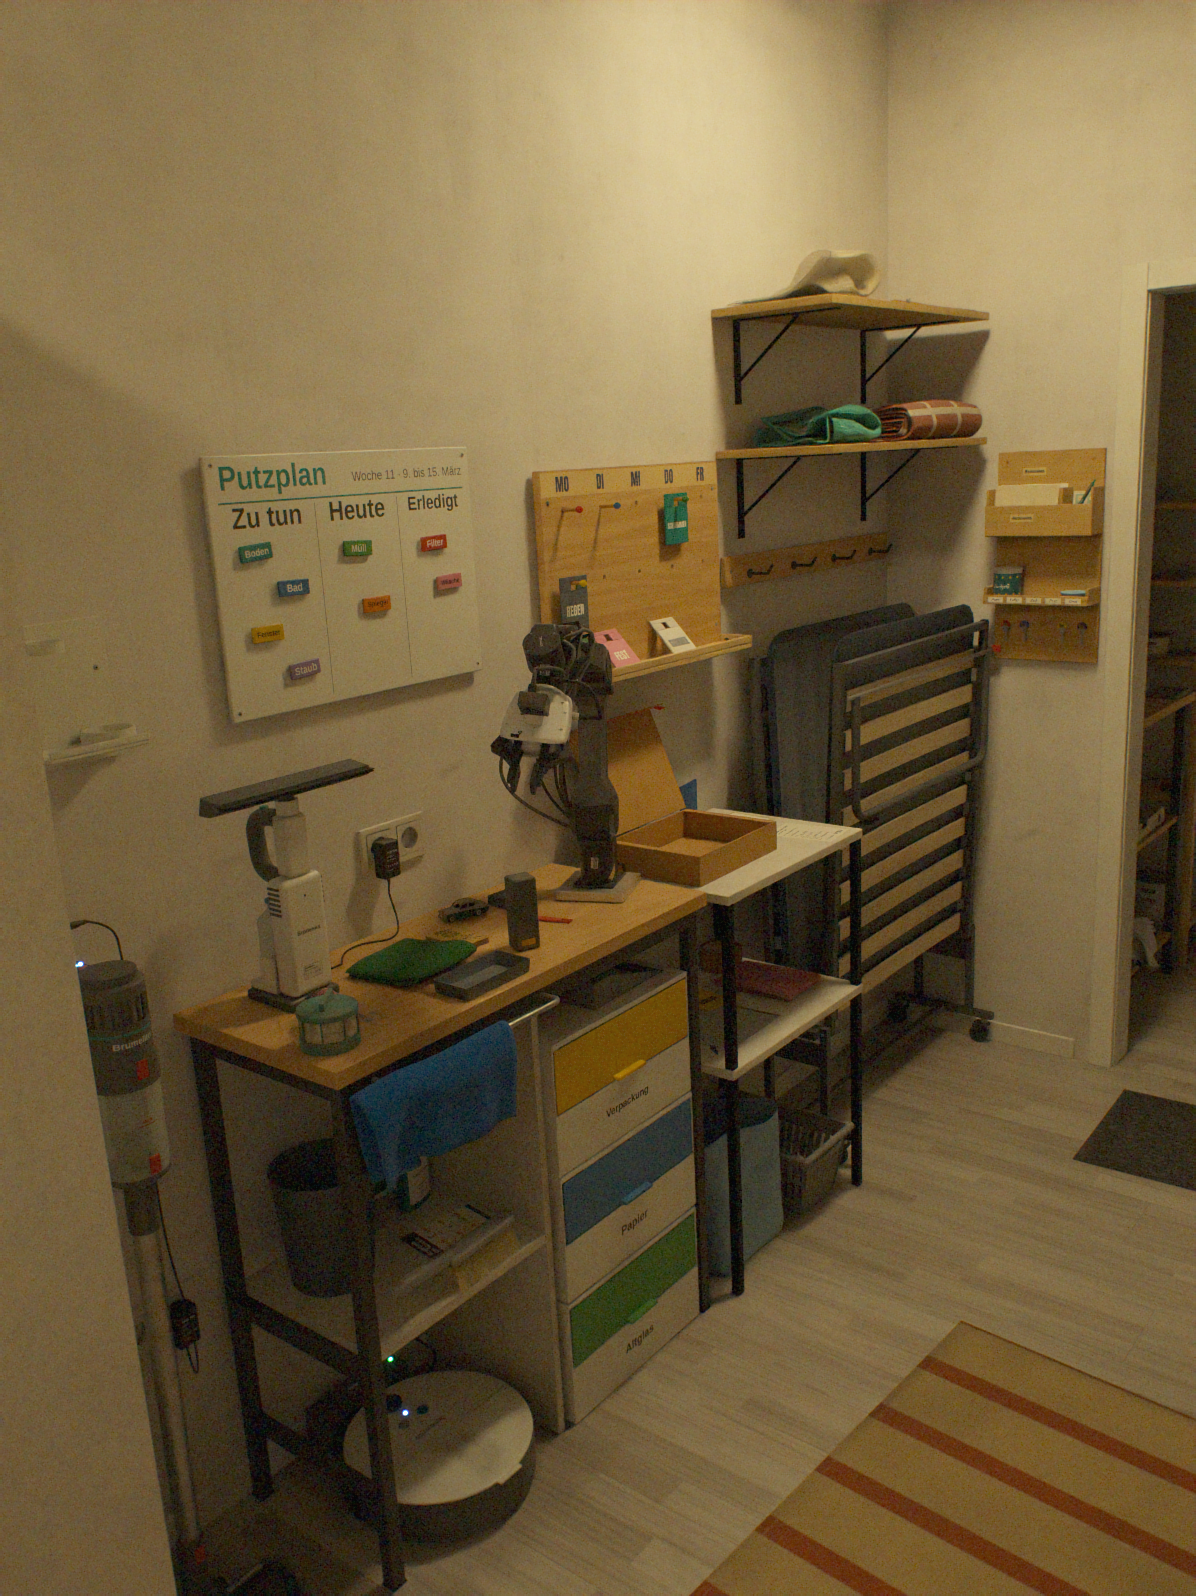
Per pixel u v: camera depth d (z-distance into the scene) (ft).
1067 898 11.886
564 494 8.519
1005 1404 7.851
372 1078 6.183
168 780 6.589
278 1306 7.002
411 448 7.573
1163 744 14.443
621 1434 7.789
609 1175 7.839
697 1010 8.360
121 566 6.257
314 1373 7.823
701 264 9.499
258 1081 7.247
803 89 10.252
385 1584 6.808
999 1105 11.394
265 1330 7.000
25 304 5.760
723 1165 9.109
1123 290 10.419
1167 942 13.881
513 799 8.599
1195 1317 8.547
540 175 8.126
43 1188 4.490
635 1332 8.255
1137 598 10.962
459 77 7.529
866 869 10.669
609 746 9.153
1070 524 10.833
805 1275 9.195
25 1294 4.484
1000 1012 12.549
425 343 7.563
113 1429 4.819
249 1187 7.284
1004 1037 12.535
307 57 6.728
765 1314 8.802
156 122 6.134
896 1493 7.229
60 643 5.825
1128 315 10.437
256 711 6.891
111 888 6.413
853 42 10.734
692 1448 7.650
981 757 11.668
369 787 7.624
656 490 9.267
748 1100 9.575
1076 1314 8.637
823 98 10.486
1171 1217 9.644
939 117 11.035
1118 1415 7.715
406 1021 6.502
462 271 7.719
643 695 9.559
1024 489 11.119
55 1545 4.687
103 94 5.922
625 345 8.945
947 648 11.253
